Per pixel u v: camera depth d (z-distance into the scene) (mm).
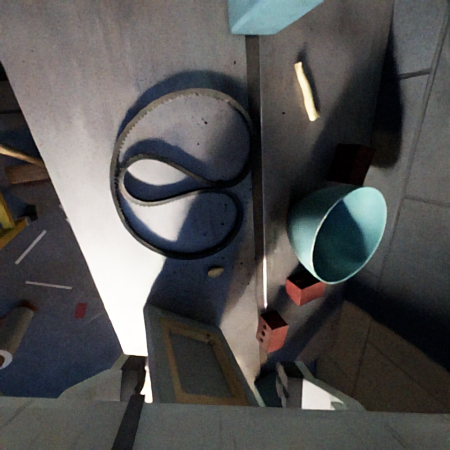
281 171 420
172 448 60
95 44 257
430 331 476
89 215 319
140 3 260
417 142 415
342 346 745
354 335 682
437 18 351
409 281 490
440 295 442
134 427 62
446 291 431
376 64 418
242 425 69
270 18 270
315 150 434
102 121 286
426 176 415
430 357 489
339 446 64
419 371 520
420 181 426
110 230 337
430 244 436
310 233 347
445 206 400
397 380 581
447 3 337
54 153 278
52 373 1285
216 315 488
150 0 262
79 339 1276
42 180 948
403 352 546
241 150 374
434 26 356
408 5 379
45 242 1035
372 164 502
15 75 241
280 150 403
